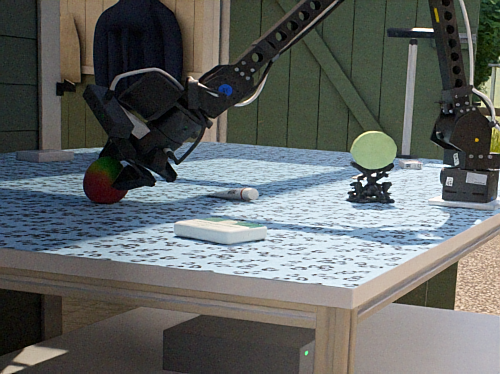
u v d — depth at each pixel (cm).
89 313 306.6
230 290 85.5
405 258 99.1
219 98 124.9
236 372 191.3
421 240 112.2
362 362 210.5
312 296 83.5
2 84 209.3
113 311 311.2
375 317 253.7
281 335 195.7
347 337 85.2
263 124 316.5
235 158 221.4
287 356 187.6
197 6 392.6
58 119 228.1
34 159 181.3
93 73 407.7
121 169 122.8
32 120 220.5
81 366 195.0
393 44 309.7
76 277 90.8
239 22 309.7
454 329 245.8
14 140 215.4
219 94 124.2
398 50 310.0
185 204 132.0
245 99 314.9
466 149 146.6
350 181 181.5
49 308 233.9
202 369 193.3
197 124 125.0
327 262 94.0
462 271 425.2
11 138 214.4
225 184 162.0
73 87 226.1
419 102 313.4
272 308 86.7
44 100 222.0
